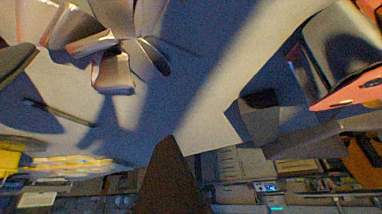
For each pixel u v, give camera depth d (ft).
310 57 0.396
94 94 0.653
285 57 0.512
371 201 5.585
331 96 0.360
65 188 3.926
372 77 0.300
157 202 0.223
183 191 0.213
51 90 0.617
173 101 0.729
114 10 0.326
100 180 17.774
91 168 1.959
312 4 0.367
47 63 0.493
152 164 0.261
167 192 0.223
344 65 0.308
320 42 0.356
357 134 4.201
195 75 0.573
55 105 0.717
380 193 5.084
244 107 0.688
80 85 0.597
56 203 15.743
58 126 0.928
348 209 5.759
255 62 0.527
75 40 0.332
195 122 0.959
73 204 16.684
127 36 0.405
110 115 0.829
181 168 0.231
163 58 0.477
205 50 0.473
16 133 0.997
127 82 0.379
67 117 0.786
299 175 5.623
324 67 0.349
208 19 0.389
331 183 6.080
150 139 1.220
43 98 0.663
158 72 0.474
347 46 0.308
